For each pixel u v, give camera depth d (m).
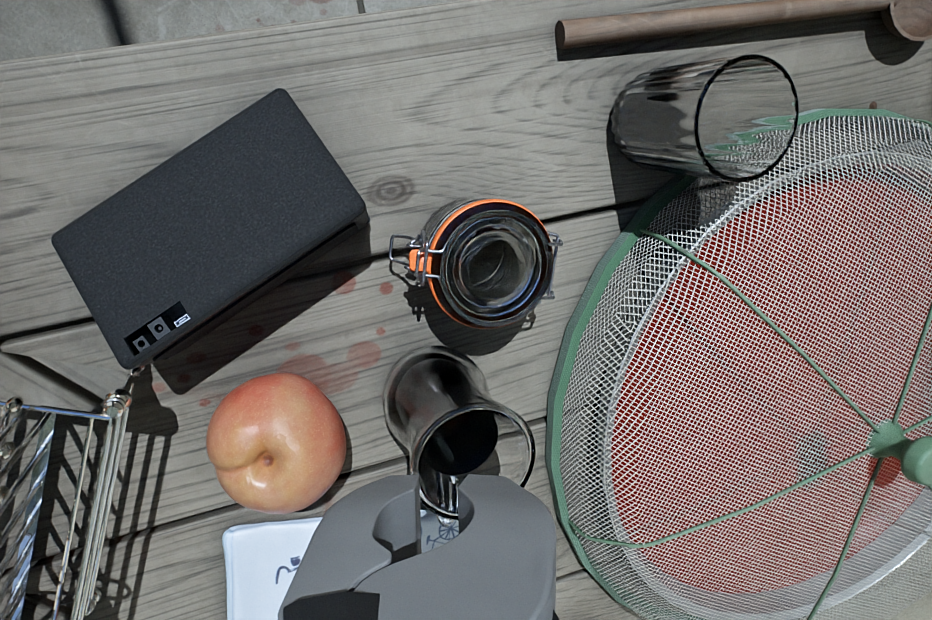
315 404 0.372
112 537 0.415
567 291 0.457
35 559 0.406
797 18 0.429
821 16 0.435
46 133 0.345
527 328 0.456
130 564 0.423
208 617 0.448
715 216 0.414
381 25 0.376
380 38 0.378
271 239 0.330
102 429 0.395
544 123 0.419
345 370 0.428
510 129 0.414
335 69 0.376
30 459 0.388
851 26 0.461
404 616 0.146
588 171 0.436
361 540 0.179
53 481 0.396
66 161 0.351
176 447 0.411
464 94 0.400
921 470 0.423
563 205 0.438
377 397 0.439
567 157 0.429
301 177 0.337
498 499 0.208
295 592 0.155
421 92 0.393
